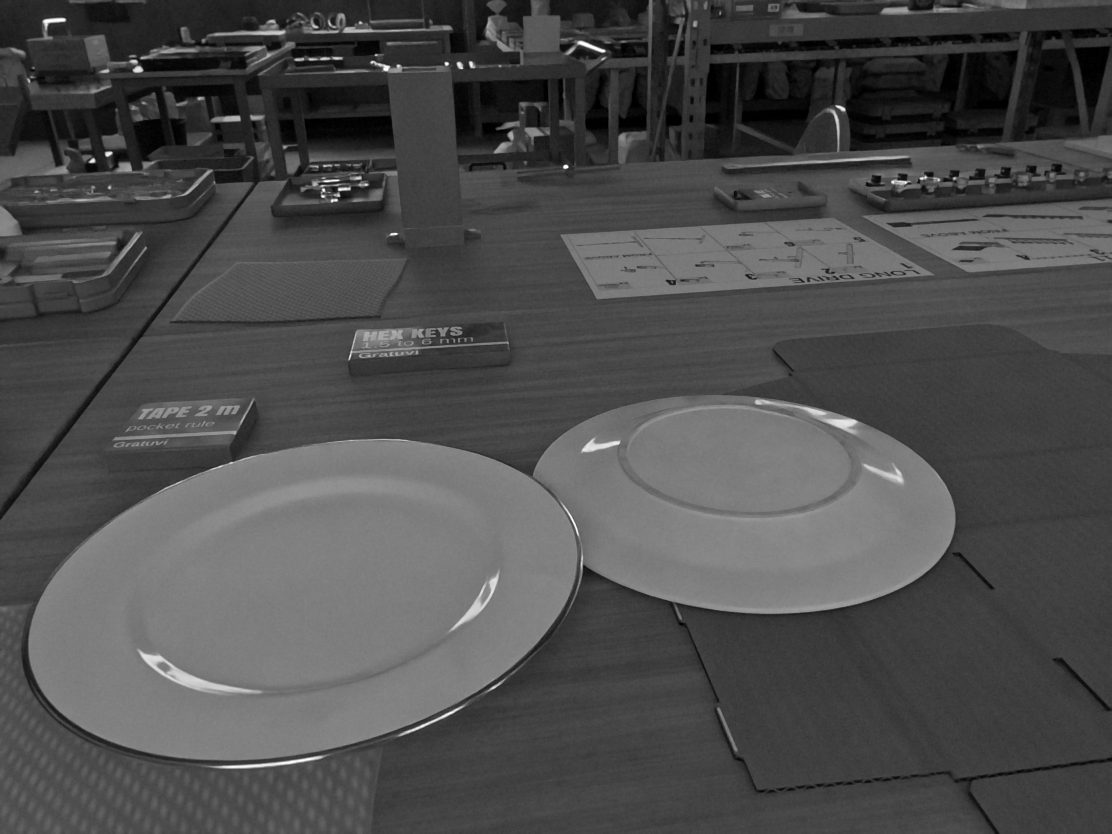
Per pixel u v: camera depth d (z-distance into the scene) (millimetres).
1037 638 420
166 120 5163
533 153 3186
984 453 580
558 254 1028
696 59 2569
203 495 523
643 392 683
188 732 356
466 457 555
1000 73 7195
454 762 364
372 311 862
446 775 359
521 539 477
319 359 756
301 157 3046
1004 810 336
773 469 525
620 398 674
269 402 681
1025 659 408
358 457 561
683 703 391
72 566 459
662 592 450
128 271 951
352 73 2457
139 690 380
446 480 536
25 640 406
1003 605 442
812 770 353
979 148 1520
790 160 1504
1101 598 446
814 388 676
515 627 410
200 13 6842
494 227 1145
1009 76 7246
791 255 1001
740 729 373
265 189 1382
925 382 681
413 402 675
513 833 334
